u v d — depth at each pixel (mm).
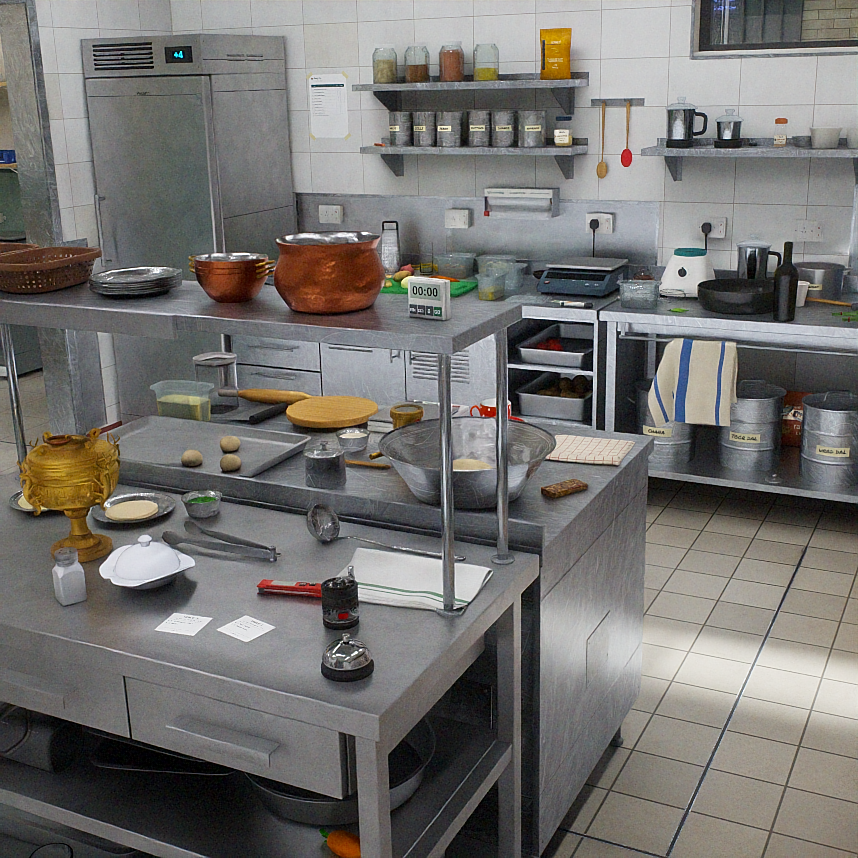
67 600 2062
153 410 5681
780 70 4634
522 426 2669
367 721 1693
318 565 2209
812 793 2876
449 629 1940
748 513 4696
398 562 2176
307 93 5624
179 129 5153
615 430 4689
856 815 2788
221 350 5389
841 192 4657
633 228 5081
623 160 4985
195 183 5194
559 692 2468
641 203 5033
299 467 2770
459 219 5405
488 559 2217
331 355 5157
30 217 5321
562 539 2360
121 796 2164
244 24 5676
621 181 5048
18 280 2270
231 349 5442
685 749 3076
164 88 5128
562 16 4966
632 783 2935
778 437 4597
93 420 5669
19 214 7433
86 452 2200
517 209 5298
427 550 2266
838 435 4349
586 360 4702
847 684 3379
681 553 4324
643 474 2895
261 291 2258
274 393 3298
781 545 4373
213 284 2110
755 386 4645
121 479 2720
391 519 2401
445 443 1906
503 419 2118
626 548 2827
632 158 4998
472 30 5163
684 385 4402
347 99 5536
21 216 7430
